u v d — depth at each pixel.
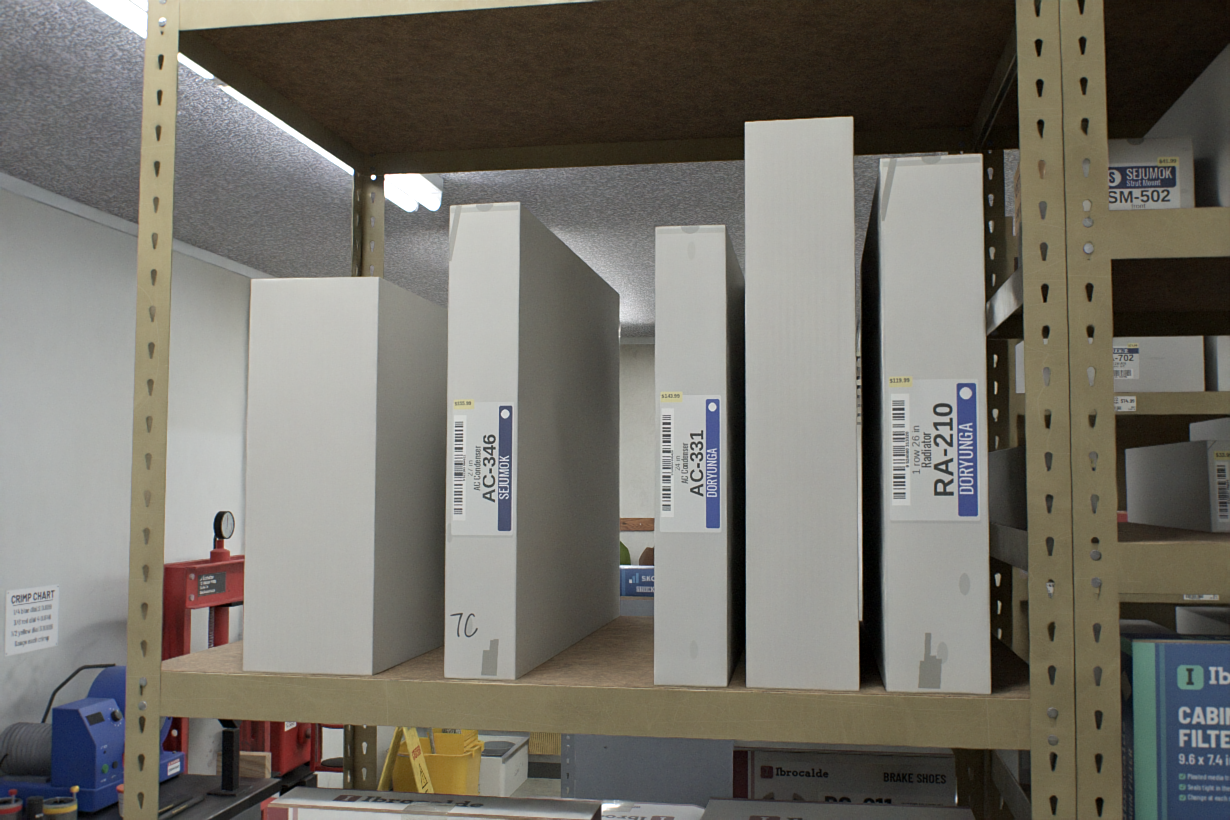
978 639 1.087
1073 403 1.072
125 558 4.237
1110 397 1.067
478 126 1.704
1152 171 1.243
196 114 3.016
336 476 1.200
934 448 1.104
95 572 4.059
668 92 1.553
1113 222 1.077
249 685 1.189
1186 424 2.974
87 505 4.018
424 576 1.342
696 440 1.141
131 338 4.287
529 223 1.222
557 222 4.268
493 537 1.170
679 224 4.295
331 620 1.191
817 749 1.508
